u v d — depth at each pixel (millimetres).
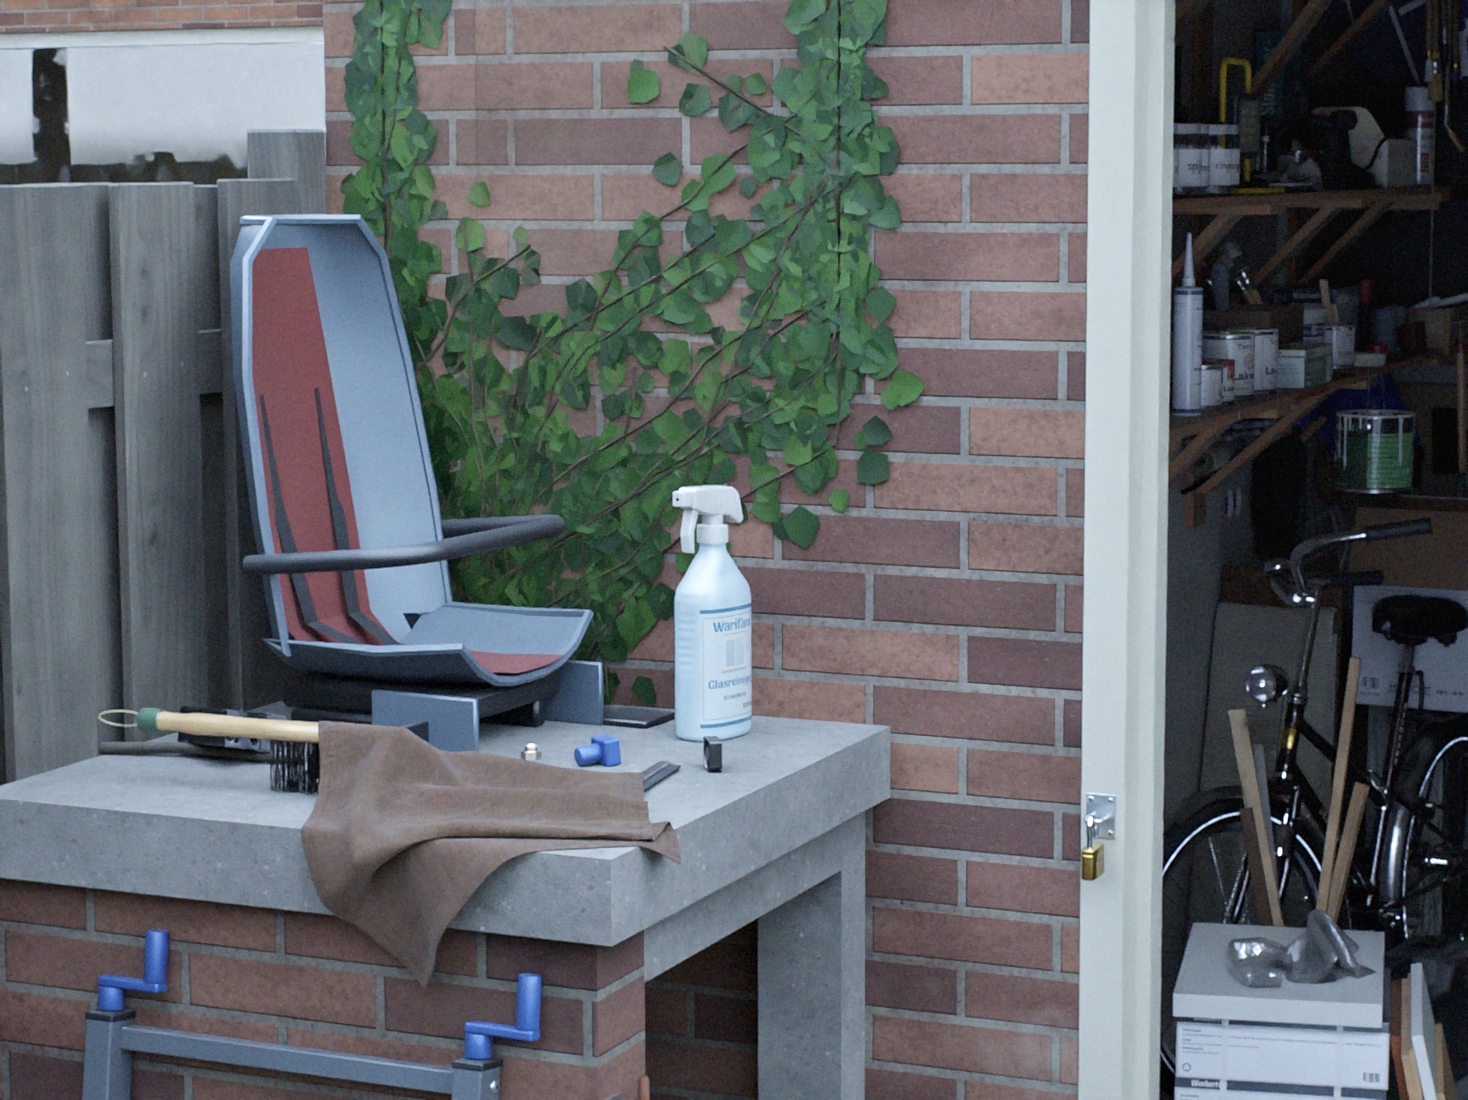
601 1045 2810
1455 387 8044
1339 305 6385
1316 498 7433
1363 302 6845
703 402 3416
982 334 3276
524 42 3458
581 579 3504
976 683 3327
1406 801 6335
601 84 3425
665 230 3414
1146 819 3316
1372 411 6236
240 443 3443
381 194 3551
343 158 3571
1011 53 3226
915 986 3399
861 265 3318
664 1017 3534
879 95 3287
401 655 3169
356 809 2877
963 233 3272
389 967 2886
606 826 2845
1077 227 3219
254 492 3238
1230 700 6536
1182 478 6316
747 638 3311
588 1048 2808
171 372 3312
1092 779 3285
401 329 3468
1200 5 5513
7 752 3100
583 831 2814
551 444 3500
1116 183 3196
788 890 3206
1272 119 6639
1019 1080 3362
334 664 3241
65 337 3136
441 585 3497
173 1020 2995
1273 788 5885
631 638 3488
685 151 3393
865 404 3341
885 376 3322
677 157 3398
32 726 3117
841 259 3327
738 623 3294
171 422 3317
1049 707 3296
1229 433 6222
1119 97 3184
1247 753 5522
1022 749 3314
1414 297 7034
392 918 2841
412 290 3550
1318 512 7460
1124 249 3201
